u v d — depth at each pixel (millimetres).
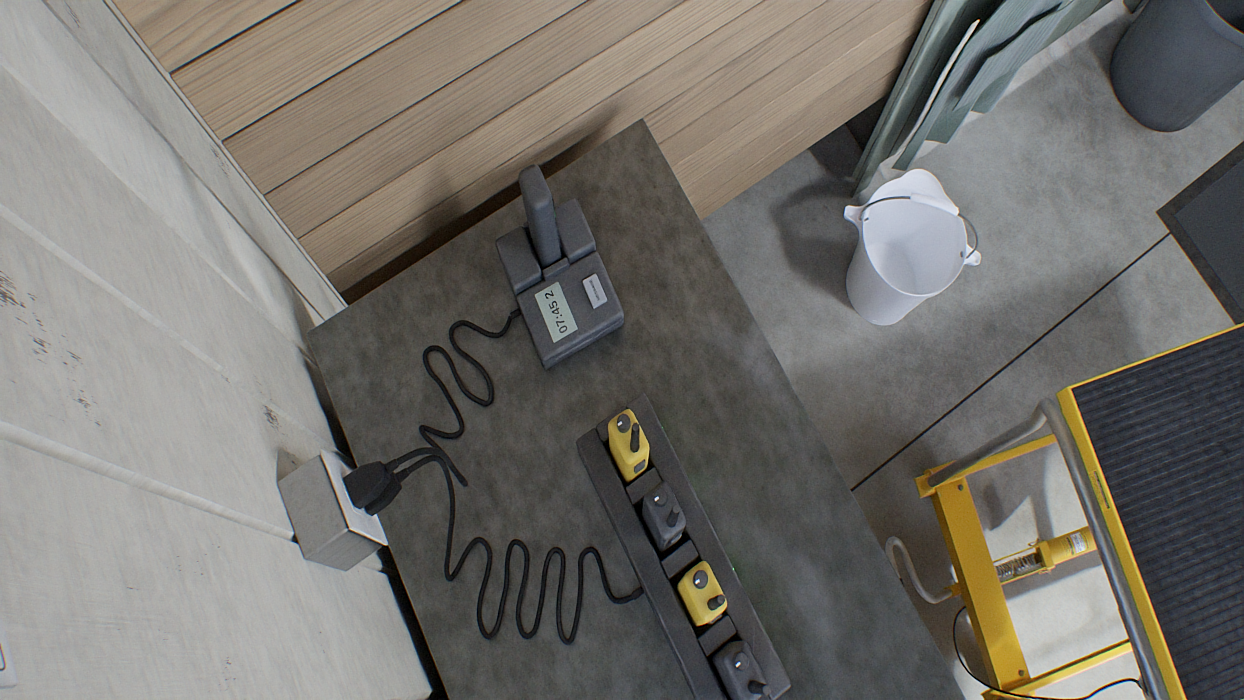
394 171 947
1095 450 1249
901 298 1786
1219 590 1188
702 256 1049
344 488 727
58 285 474
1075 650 1766
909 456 1888
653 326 1021
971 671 1752
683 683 899
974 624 1663
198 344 669
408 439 975
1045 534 1839
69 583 360
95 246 551
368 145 885
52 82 602
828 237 2048
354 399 989
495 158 1053
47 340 434
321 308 1323
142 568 427
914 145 1831
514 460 970
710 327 1021
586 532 946
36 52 596
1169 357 1294
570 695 895
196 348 661
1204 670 1155
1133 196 2093
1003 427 1911
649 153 1092
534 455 972
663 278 1040
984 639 1631
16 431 374
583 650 908
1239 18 2044
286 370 919
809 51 1373
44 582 343
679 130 1313
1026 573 1720
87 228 550
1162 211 2080
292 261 1254
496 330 1017
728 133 1431
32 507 358
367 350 1007
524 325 1019
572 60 990
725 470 969
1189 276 2029
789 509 956
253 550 589
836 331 1976
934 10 1492
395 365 1002
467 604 921
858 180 2008
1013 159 2120
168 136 861
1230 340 1303
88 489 410
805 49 1362
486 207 1133
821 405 1922
